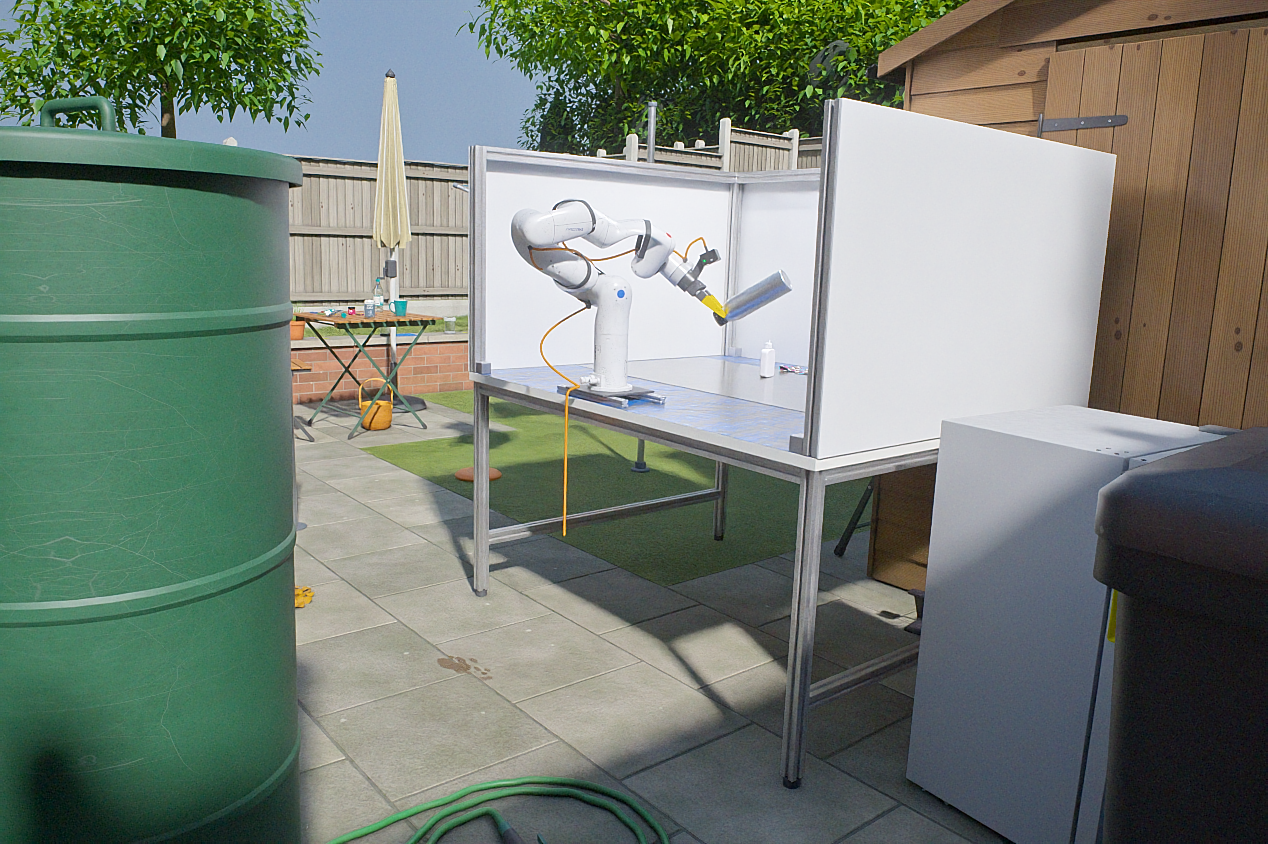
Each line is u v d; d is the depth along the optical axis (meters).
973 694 1.946
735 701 2.495
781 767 2.101
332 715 2.344
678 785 2.092
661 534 3.927
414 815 1.945
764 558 3.673
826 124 1.825
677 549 3.749
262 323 0.932
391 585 3.246
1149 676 0.829
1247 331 2.408
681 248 3.543
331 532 3.807
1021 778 1.862
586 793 2.048
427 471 4.877
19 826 0.866
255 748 0.991
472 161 2.922
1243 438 1.012
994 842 1.911
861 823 1.969
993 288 2.236
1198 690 0.798
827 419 1.918
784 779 2.098
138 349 0.823
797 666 2.034
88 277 0.788
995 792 1.917
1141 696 0.837
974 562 1.920
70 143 0.751
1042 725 1.814
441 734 2.274
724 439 2.136
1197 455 0.911
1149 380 2.613
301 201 9.385
